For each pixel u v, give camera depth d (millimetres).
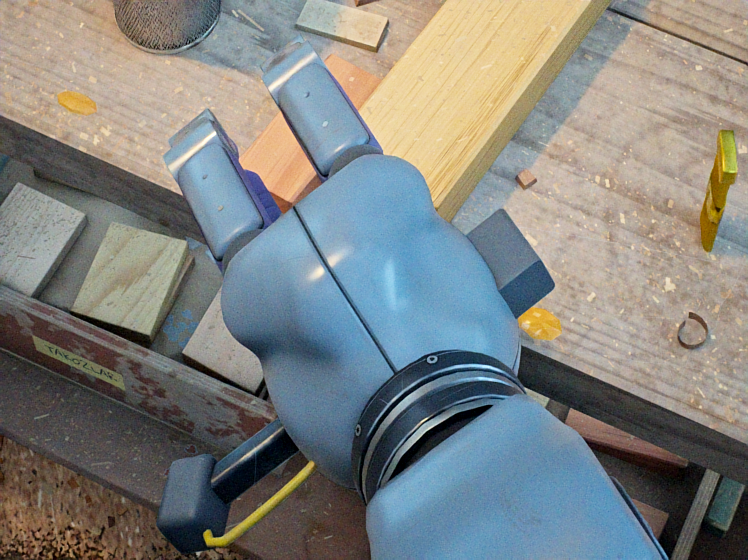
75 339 1361
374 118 782
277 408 532
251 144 788
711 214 761
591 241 785
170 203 813
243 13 853
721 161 734
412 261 514
